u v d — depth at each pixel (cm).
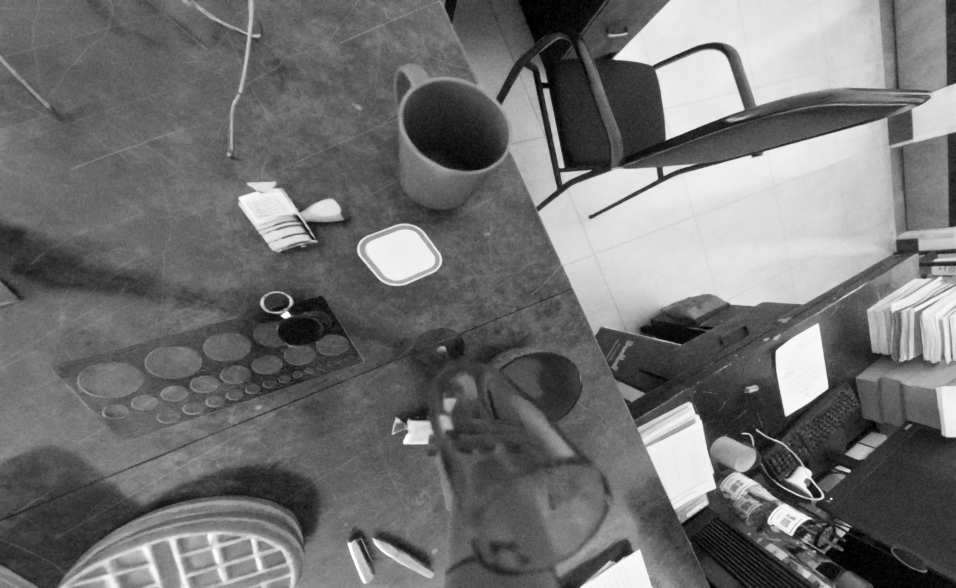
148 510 22.9
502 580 10.7
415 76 17.2
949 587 58.0
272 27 21.2
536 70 76.2
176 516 21.9
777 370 66.8
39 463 20.4
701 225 155.6
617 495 39.9
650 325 153.7
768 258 177.8
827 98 36.8
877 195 207.7
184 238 21.3
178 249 21.2
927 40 178.4
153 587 20.5
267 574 23.1
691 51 77.2
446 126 21.8
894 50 190.1
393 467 28.9
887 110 47.3
